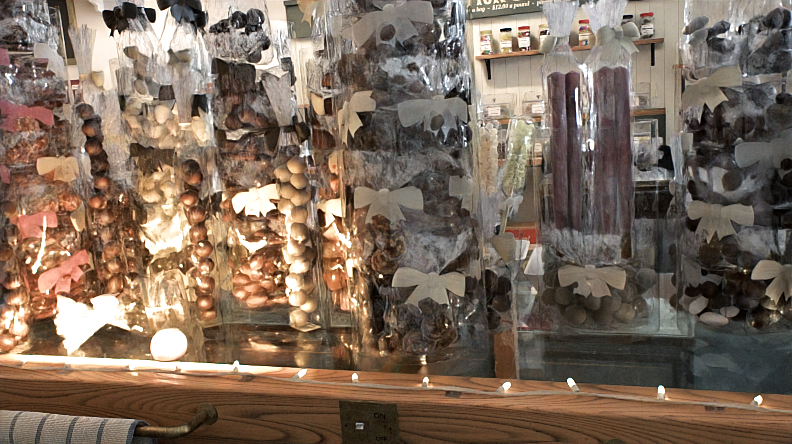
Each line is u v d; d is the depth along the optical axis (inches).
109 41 222.80
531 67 183.63
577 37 178.92
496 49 185.55
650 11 172.79
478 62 187.57
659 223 33.41
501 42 180.94
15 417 26.79
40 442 26.13
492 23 184.72
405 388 24.39
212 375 27.14
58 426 26.07
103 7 221.09
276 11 203.88
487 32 181.67
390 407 23.86
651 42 169.20
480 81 188.28
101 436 25.38
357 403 24.22
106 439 25.28
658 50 173.74
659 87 175.12
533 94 184.66
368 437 24.32
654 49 173.82
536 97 184.56
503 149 173.81
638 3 173.29
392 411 23.86
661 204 32.67
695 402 21.63
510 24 183.37
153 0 215.49
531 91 182.91
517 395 23.32
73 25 224.19
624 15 171.06
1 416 27.03
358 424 23.67
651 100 176.20
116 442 25.12
